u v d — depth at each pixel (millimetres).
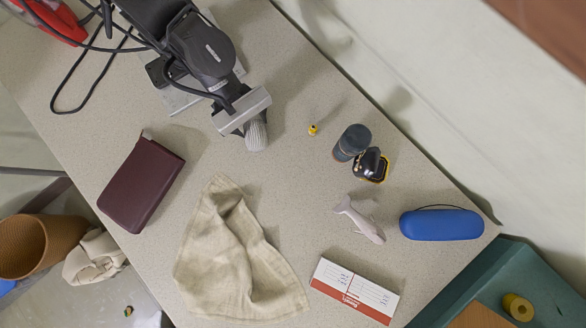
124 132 503
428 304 458
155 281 454
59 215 1129
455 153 408
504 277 399
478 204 466
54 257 1035
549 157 274
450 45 273
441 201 451
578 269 371
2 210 1103
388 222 450
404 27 306
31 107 522
